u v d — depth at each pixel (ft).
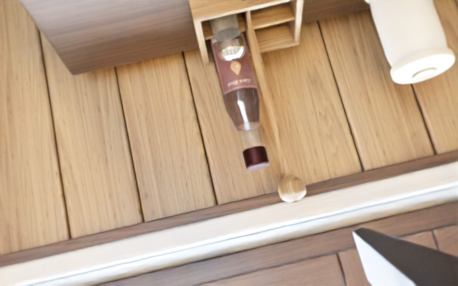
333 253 3.328
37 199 3.184
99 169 3.215
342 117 3.222
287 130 3.219
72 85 3.361
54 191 3.191
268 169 3.168
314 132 3.207
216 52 2.835
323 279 3.288
